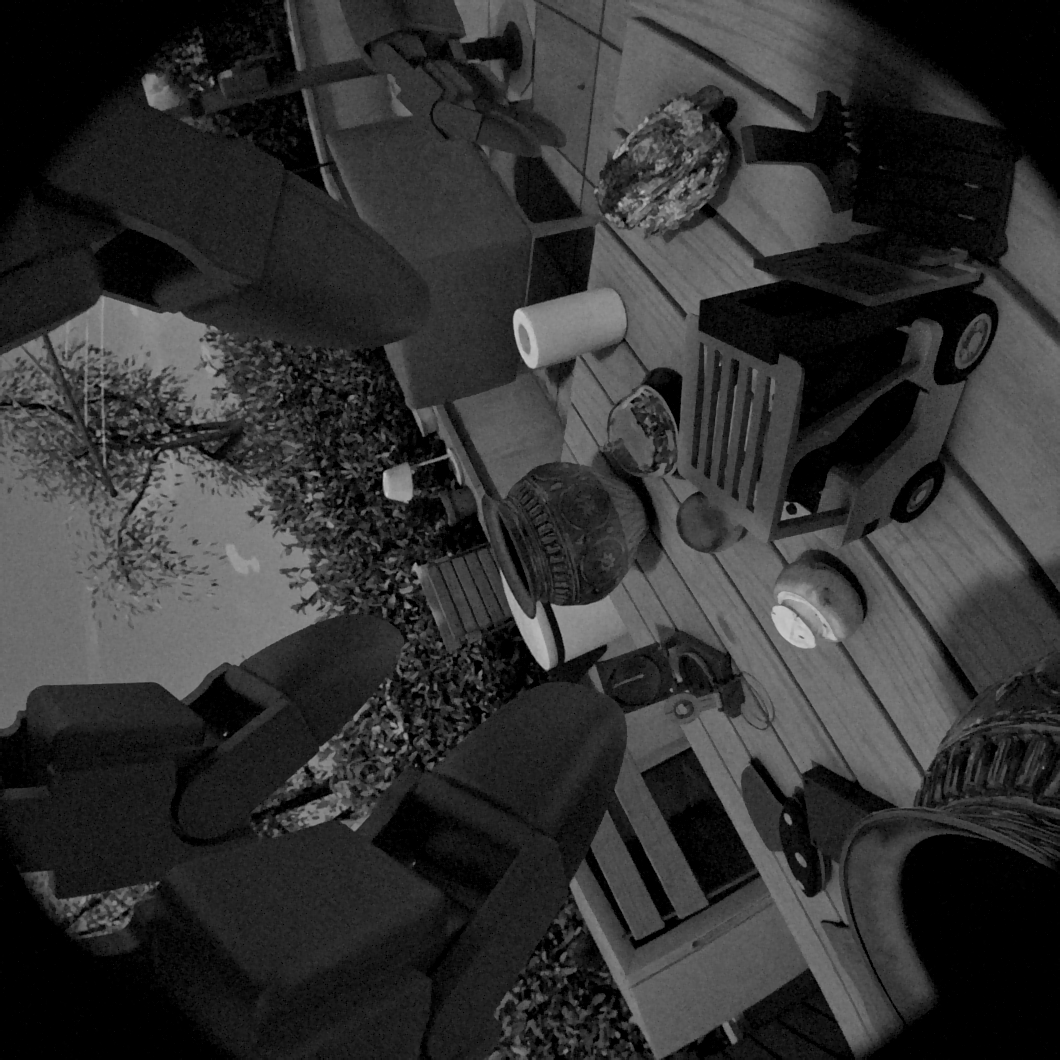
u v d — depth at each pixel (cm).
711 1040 194.2
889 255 16.8
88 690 8.3
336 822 6.4
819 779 35.1
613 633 148.1
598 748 8.1
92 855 6.9
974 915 15.1
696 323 17.6
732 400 17.7
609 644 216.1
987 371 17.7
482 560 225.8
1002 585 19.9
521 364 213.3
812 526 19.0
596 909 106.7
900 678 27.0
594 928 121.1
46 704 7.4
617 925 102.4
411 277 7.4
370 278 6.8
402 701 243.0
